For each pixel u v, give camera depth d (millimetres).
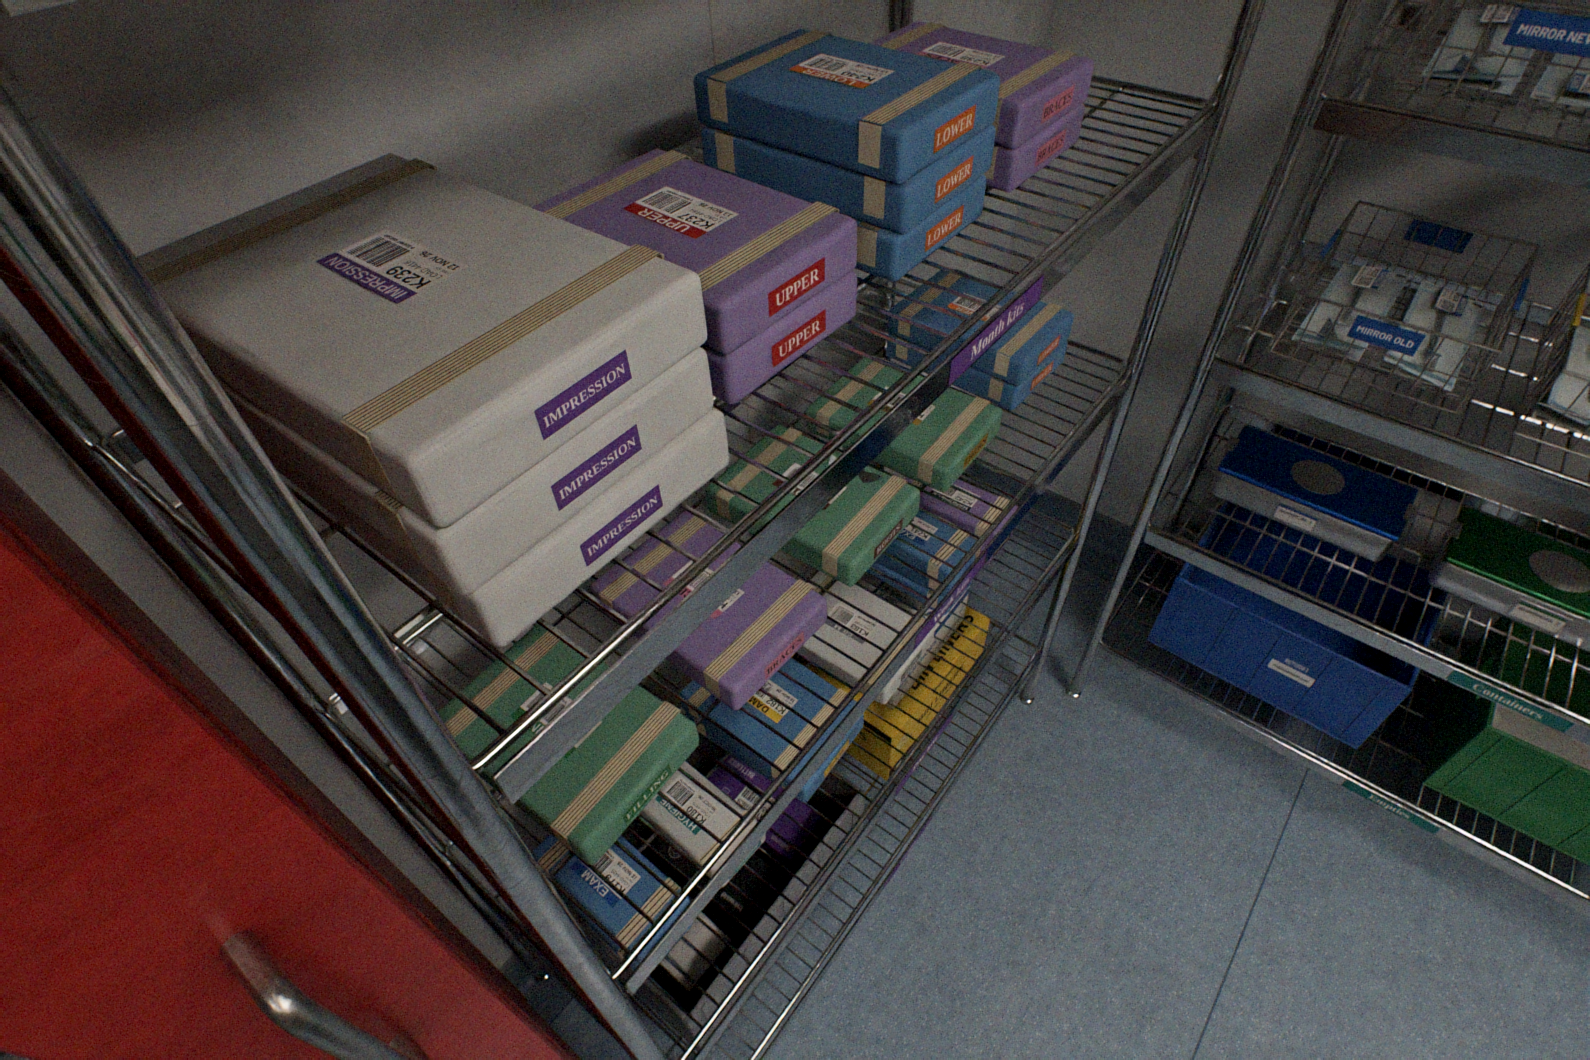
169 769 262
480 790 386
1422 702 1806
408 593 881
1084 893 1555
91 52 502
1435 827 1433
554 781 724
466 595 415
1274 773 1707
